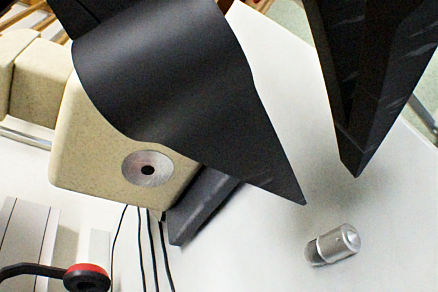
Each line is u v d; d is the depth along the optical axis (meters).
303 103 0.187
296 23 1.747
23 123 0.673
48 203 0.583
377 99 0.059
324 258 0.122
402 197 0.110
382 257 0.109
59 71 0.192
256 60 0.259
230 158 0.056
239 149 0.055
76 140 0.183
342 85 0.075
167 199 0.249
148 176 0.222
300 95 0.192
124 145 0.196
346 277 0.121
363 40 0.055
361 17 0.070
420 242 0.096
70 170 0.200
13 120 0.656
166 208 0.259
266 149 0.058
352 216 0.130
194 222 0.236
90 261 0.527
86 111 0.169
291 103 0.198
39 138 0.631
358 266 0.118
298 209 0.163
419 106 0.643
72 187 0.212
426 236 0.095
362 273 0.115
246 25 0.302
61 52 0.212
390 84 0.055
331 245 0.119
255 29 0.280
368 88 0.061
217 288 0.206
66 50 0.219
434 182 0.099
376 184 0.124
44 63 0.188
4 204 0.450
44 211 0.502
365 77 0.060
